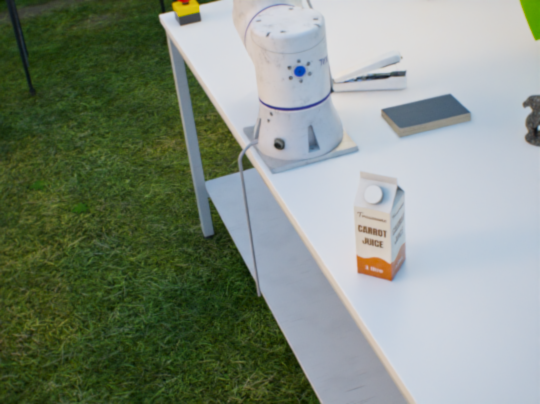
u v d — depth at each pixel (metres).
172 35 2.527
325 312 2.418
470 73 2.126
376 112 2.011
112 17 5.045
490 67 2.143
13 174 3.664
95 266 3.082
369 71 2.070
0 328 2.853
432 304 1.454
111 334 2.735
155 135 3.789
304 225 1.679
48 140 3.888
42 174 3.634
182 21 2.562
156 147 3.730
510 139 1.855
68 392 2.555
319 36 1.742
